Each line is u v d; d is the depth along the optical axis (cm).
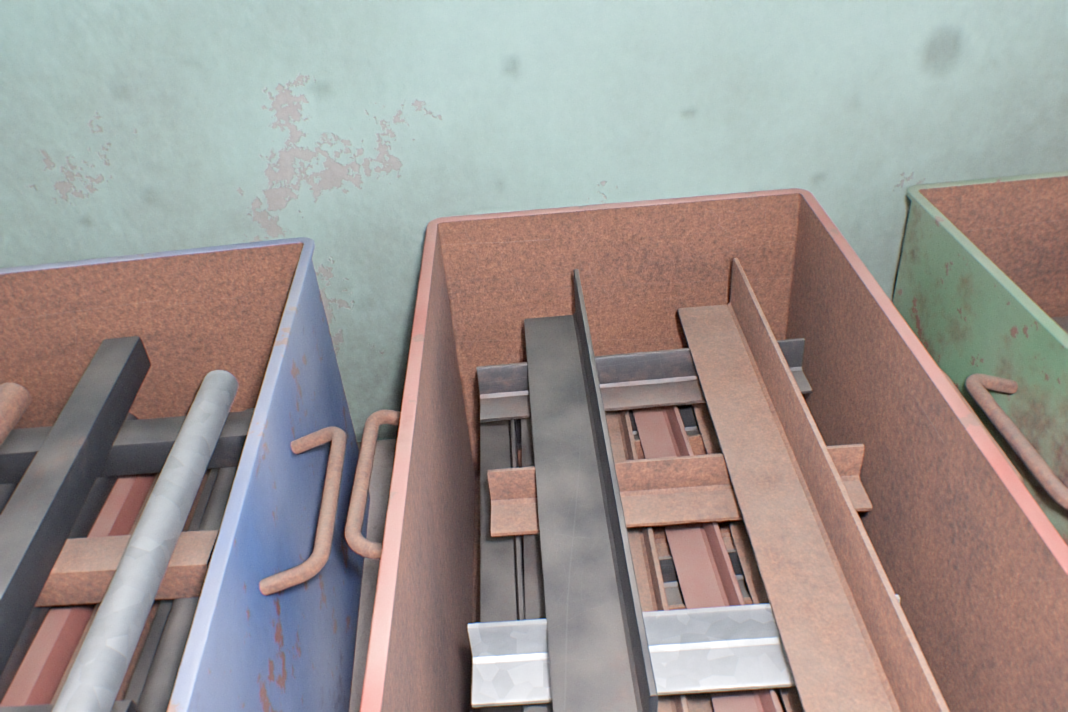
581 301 53.1
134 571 40.8
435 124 62.3
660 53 60.3
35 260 66.6
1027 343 46.8
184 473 46.6
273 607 42.2
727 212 60.0
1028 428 47.5
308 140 62.5
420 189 65.1
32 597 41.9
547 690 38.1
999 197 59.2
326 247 67.4
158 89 59.8
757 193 59.6
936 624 43.2
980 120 64.3
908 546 45.9
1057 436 44.9
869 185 66.8
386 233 67.0
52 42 57.7
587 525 42.6
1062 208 60.0
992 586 37.3
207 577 34.6
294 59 59.2
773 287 63.6
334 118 61.7
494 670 39.2
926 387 42.2
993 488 36.6
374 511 71.1
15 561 41.3
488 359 66.3
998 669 37.3
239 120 61.4
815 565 39.5
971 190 58.8
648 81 61.4
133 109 60.5
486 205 66.1
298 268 55.5
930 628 44.0
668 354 54.8
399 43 59.0
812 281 58.4
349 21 58.0
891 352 46.1
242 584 38.0
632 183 65.7
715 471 47.0
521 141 63.4
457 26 58.5
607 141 63.7
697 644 39.3
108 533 53.6
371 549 40.6
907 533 45.9
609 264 62.0
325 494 43.4
